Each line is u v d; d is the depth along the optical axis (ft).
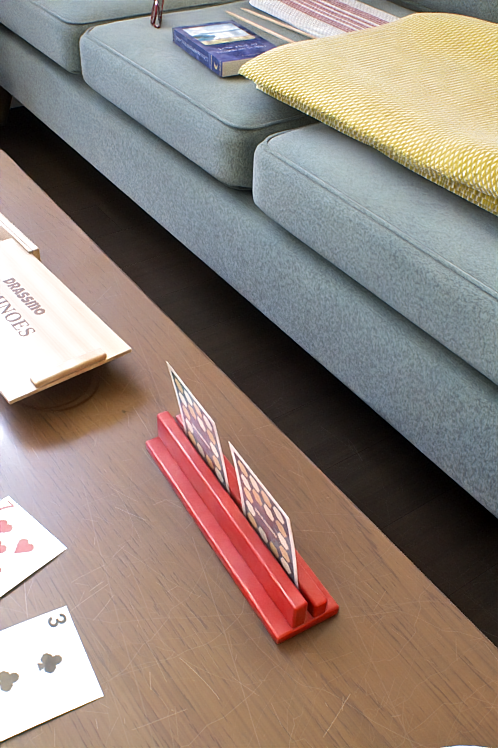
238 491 1.653
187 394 1.566
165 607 1.516
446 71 3.384
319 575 1.584
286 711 1.364
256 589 1.523
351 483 3.656
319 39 3.605
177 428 1.754
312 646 1.462
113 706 1.360
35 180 5.873
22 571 1.561
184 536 1.648
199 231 4.055
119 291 2.328
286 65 3.354
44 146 6.332
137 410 1.938
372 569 1.599
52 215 2.661
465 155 2.641
